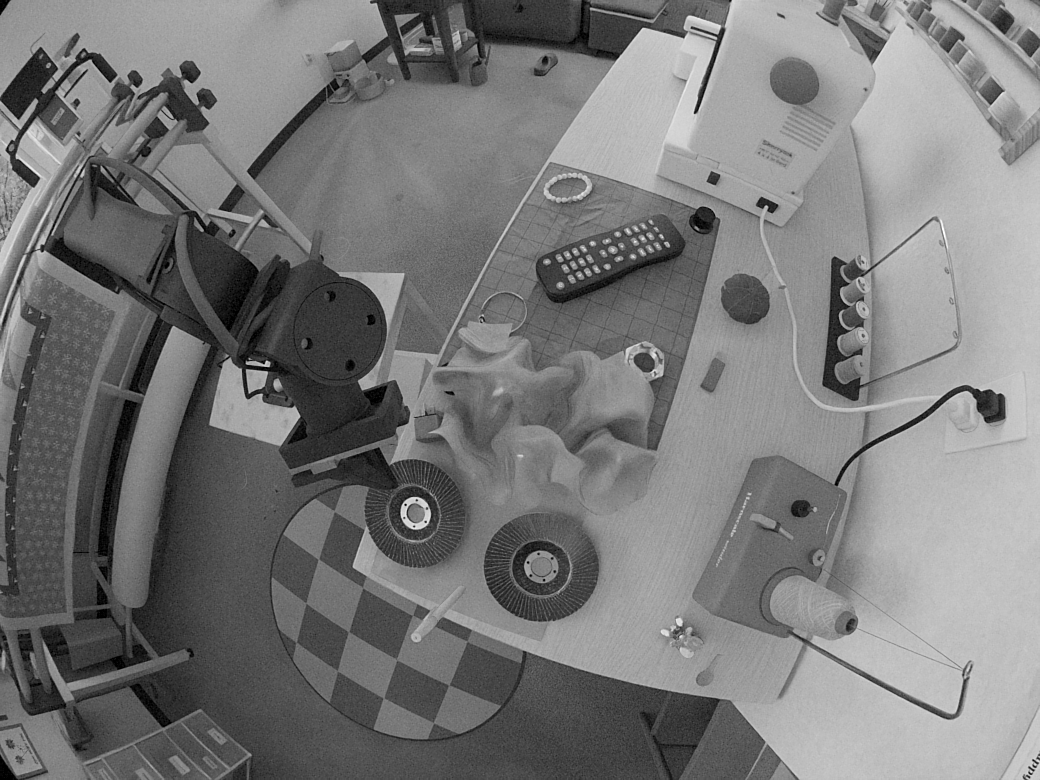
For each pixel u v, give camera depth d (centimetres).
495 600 37.0
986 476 20.1
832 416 42.4
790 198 42.9
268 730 81.3
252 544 103.9
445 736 88.7
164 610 90.5
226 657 89.3
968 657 13.2
